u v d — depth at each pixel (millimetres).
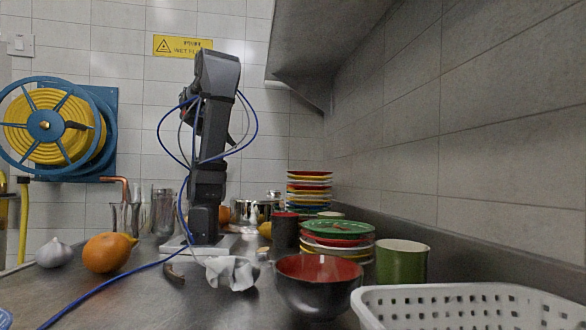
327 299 295
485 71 363
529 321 235
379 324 173
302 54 872
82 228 1060
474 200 374
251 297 387
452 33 426
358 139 795
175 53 1106
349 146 867
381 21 669
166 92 1104
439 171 446
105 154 1019
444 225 431
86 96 906
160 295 383
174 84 1108
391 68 614
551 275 258
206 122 577
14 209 1028
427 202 474
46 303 352
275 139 1165
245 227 828
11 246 1027
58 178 1034
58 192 1048
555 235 275
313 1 607
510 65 328
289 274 385
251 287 422
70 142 904
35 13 1040
